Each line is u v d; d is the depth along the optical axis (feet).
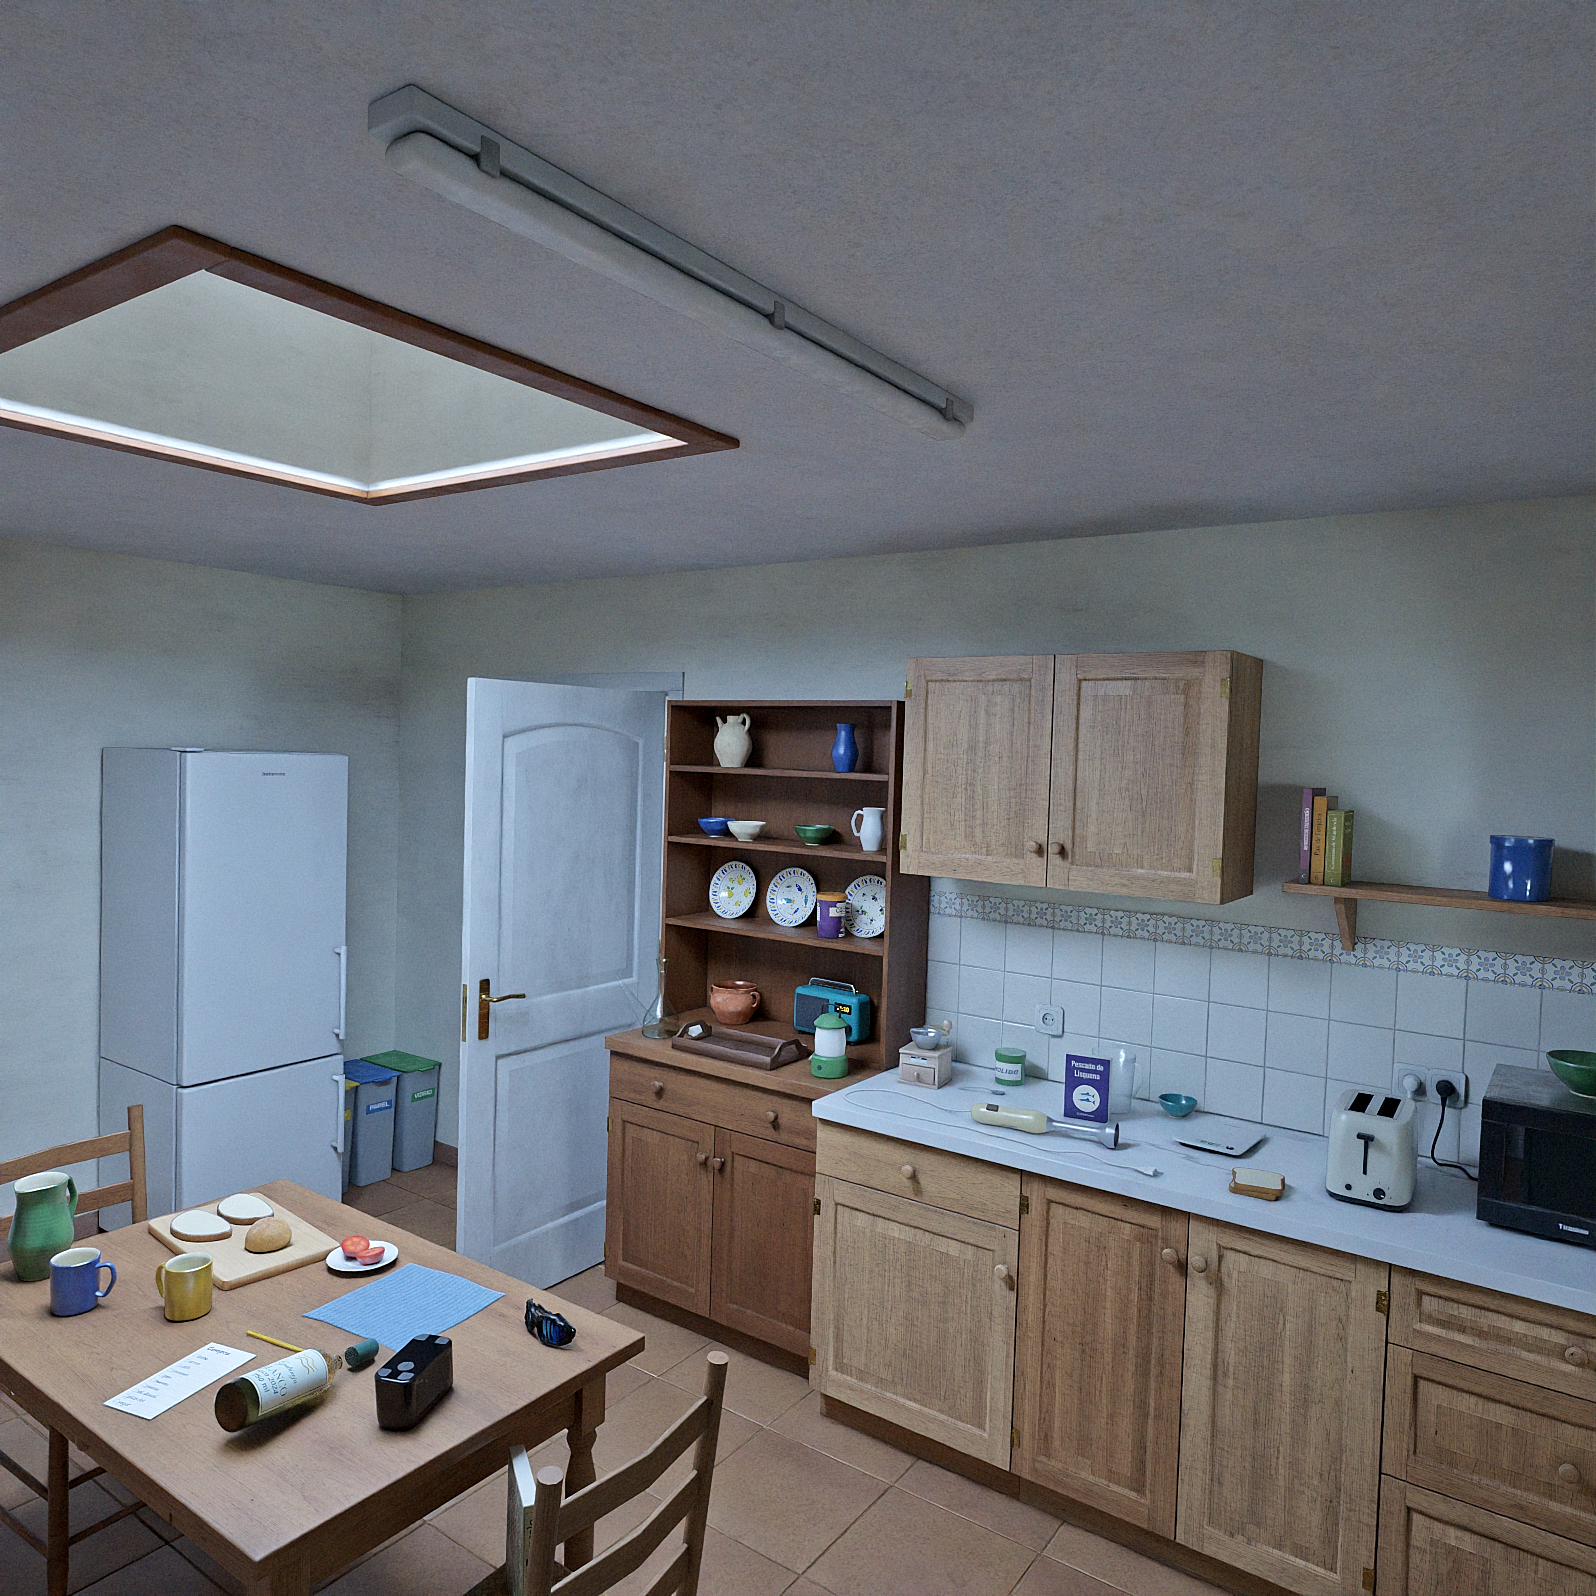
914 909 11.526
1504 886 8.427
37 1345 6.631
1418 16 3.162
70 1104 13.477
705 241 4.709
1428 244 4.538
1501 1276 7.152
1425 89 3.501
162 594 14.064
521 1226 12.378
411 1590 8.173
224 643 14.717
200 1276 6.979
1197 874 9.237
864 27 3.283
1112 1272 8.687
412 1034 16.808
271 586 15.195
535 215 4.100
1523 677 8.801
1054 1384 8.972
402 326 5.626
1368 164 3.948
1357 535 9.458
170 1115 12.660
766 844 12.037
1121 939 10.622
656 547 12.078
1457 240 4.496
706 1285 11.521
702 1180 11.535
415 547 12.545
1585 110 3.587
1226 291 5.052
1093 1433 8.788
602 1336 6.922
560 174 4.141
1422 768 9.204
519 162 3.988
